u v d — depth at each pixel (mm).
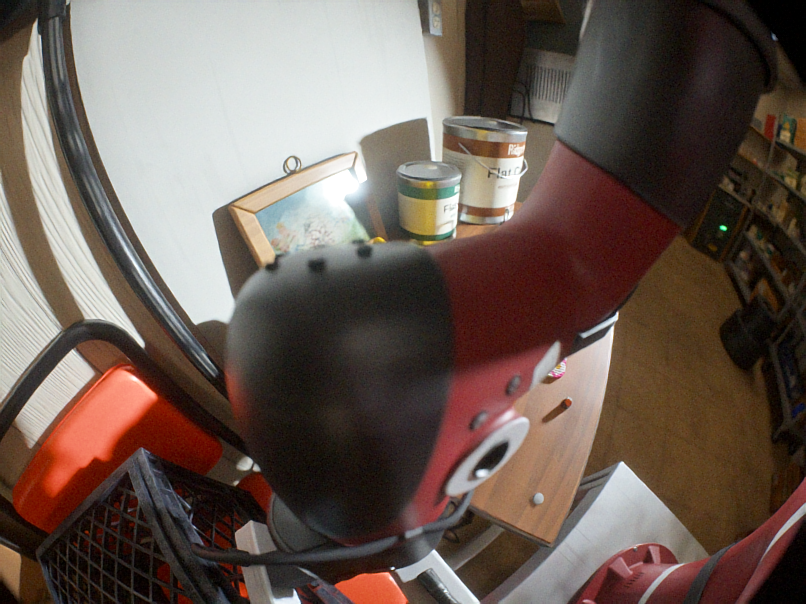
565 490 185
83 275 200
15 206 97
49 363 157
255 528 148
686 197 59
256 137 278
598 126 73
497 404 85
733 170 998
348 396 57
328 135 358
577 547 196
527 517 176
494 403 83
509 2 459
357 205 417
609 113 66
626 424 777
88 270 204
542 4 560
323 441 57
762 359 678
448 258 95
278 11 206
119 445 228
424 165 438
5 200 82
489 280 89
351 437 57
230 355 69
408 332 64
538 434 231
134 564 108
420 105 488
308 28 248
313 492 63
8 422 93
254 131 273
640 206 77
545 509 177
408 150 512
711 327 994
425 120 519
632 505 209
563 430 229
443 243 114
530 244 112
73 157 110
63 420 175
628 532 184
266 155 299
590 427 224
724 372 764
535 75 727
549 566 189
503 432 89
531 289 94
